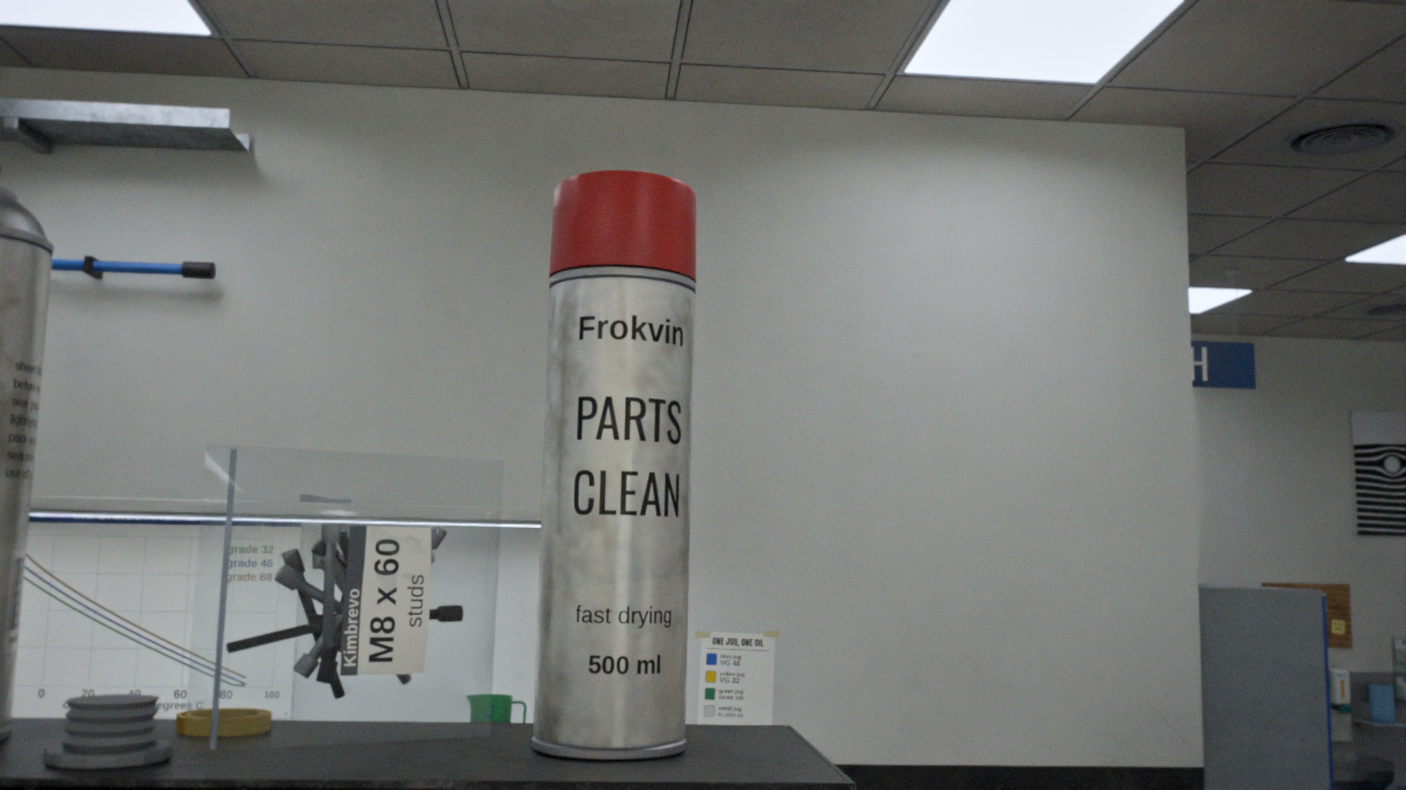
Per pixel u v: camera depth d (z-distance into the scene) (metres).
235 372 3.495
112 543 3.401
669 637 0.512
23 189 3.508
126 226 3.520
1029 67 3.383
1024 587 3.612
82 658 3.357
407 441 3.512
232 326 3.510
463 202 3.613
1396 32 3.128
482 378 3.553
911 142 3.756
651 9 3.086
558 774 0.463
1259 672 3.754
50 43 3.373
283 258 3.547
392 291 3.562
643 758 0.499
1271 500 7.152
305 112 3.607
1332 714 7.015
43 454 3.422
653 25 3.179
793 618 3.543
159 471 3.443
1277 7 3.002
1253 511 7.134
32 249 0.526
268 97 3.603
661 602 0.510
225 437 3.470
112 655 3.364
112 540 3.402
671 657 0.512
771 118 3.727
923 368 3.670
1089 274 3.752
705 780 0.457
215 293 3.518
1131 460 3.689
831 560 3.574
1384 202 4.569
